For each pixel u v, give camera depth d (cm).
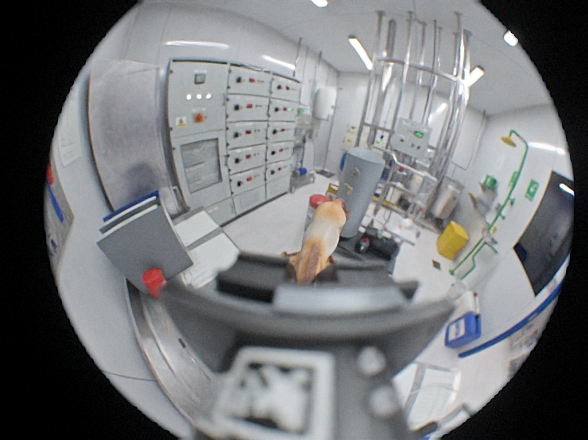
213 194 150.1
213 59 74.6
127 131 27.8
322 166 450.3
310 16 85.7
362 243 148.7
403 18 48.9
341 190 141.3
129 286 22.4
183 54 64.4
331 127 361.1
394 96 250.7
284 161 232.5
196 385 12.6
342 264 6.1
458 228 173.8
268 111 161.1
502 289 48.1
